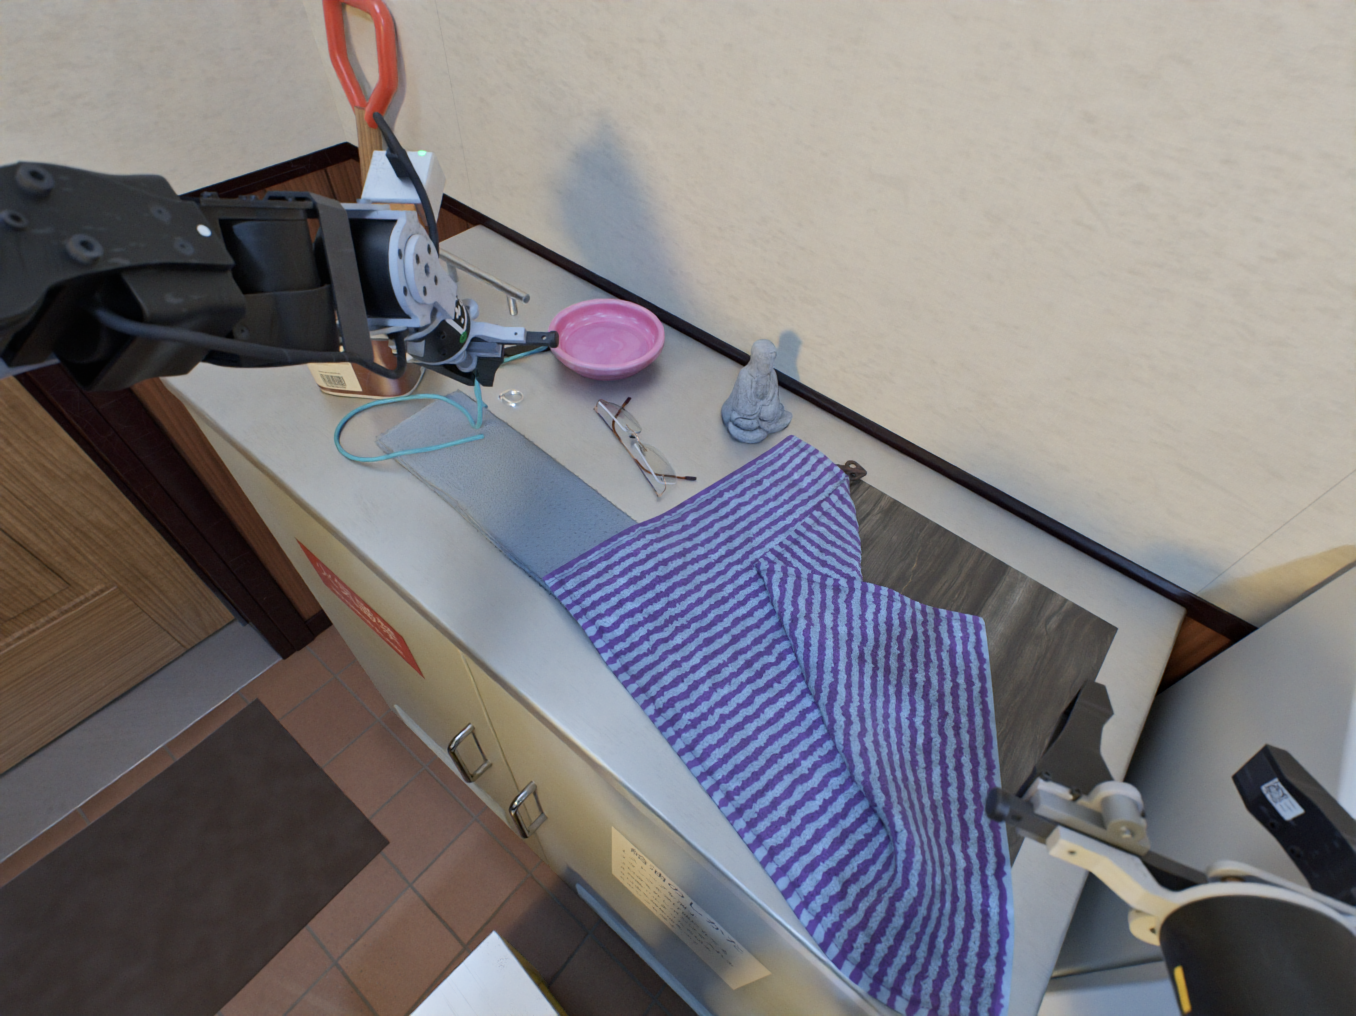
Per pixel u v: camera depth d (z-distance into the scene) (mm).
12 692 1209
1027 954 408
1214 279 434
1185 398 485
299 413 655
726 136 594
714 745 471
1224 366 459
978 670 519
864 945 398
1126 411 516
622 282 794
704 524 594
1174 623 564
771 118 558
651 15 572
